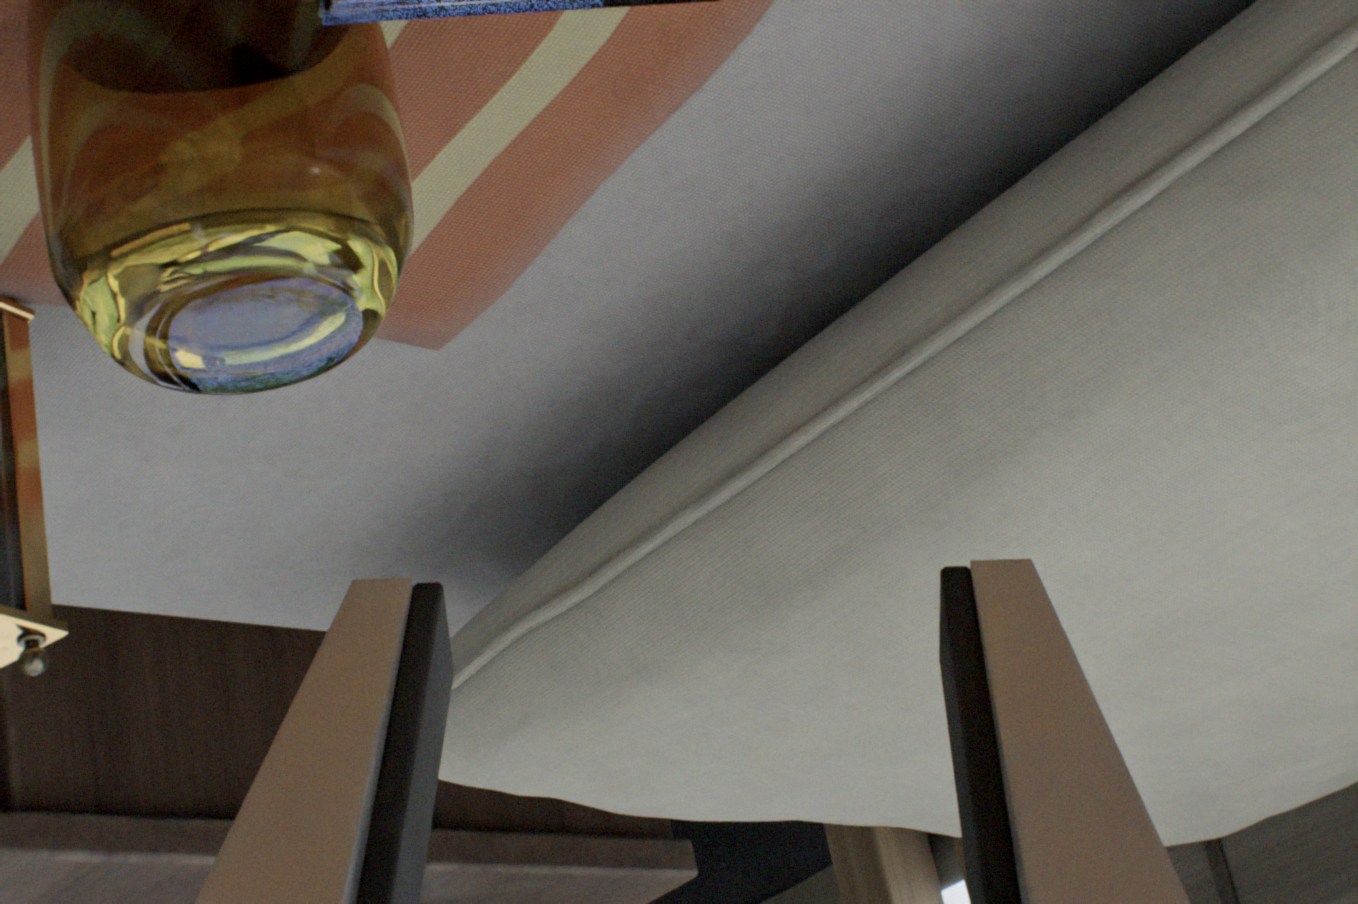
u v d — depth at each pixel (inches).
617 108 23.76
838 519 25.86
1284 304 22.01
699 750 28.93
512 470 30.85
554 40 22.55
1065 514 24.39
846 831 52.07
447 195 24.56
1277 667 27.16
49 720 42.21
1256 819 34.66
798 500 26.23
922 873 51.80
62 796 41.68
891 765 28.72
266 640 46.02
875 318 25.87
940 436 24.78
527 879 47.35
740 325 28.55
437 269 25.81
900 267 28.06
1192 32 24.79
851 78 24.28
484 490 31.22
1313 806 40.89
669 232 26.29
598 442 30.62
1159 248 22.71
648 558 27.89
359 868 5.28
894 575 25.65
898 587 25.73
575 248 26.19
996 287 24.21
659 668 28.06
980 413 24.40
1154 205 22.70
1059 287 23.57
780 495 26.41
